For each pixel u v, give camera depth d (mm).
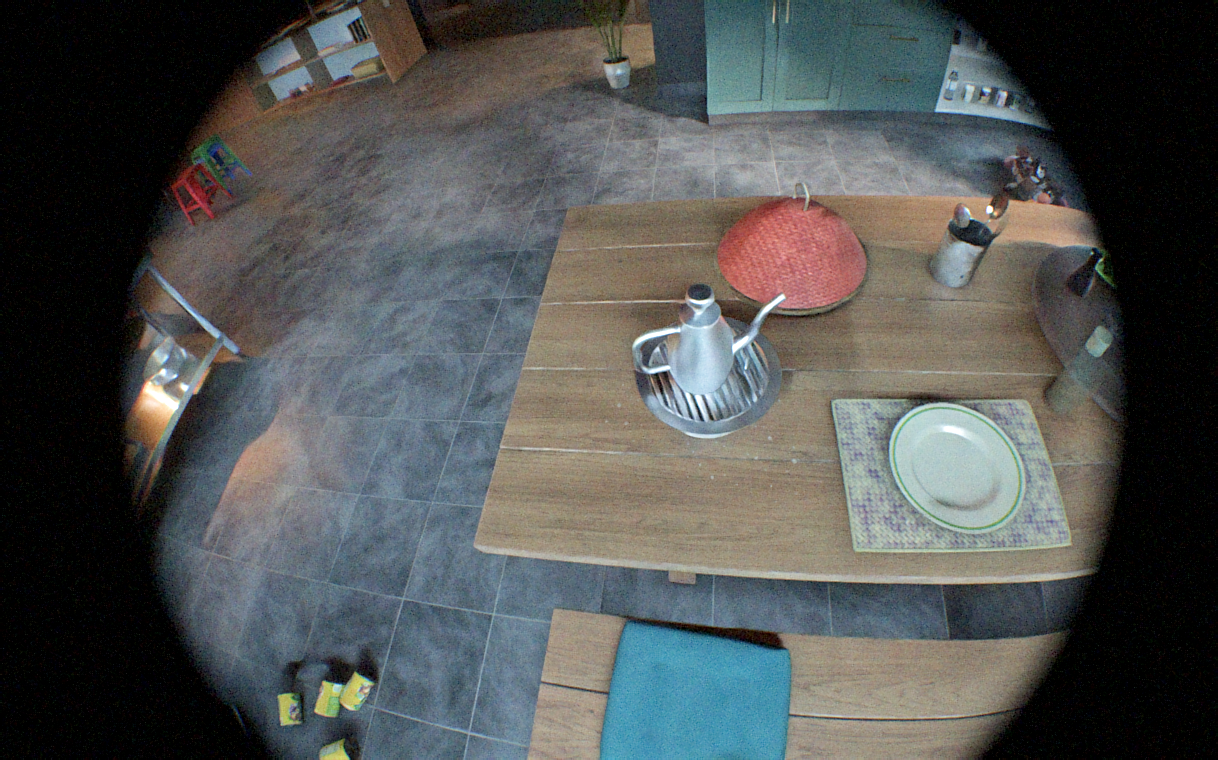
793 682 796
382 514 1613
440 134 3316
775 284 861
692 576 1295
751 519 675
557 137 2947
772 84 2413
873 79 2284
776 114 2621
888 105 2390
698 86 2940
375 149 3406
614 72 3119
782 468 710
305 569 1535
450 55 4509
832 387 774
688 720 764
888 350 796
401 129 3534
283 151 3911
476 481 1630
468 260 2349
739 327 770
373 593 1454
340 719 1239
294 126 4289
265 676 1331
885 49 2131
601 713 818
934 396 732
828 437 725
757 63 2334
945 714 712
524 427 827
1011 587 1156
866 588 1241
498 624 1348
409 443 1768
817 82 2367
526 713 1201
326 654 1357
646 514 704
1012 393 709
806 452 718
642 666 826
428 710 1233
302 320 2329
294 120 4422
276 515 1679
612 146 2763
